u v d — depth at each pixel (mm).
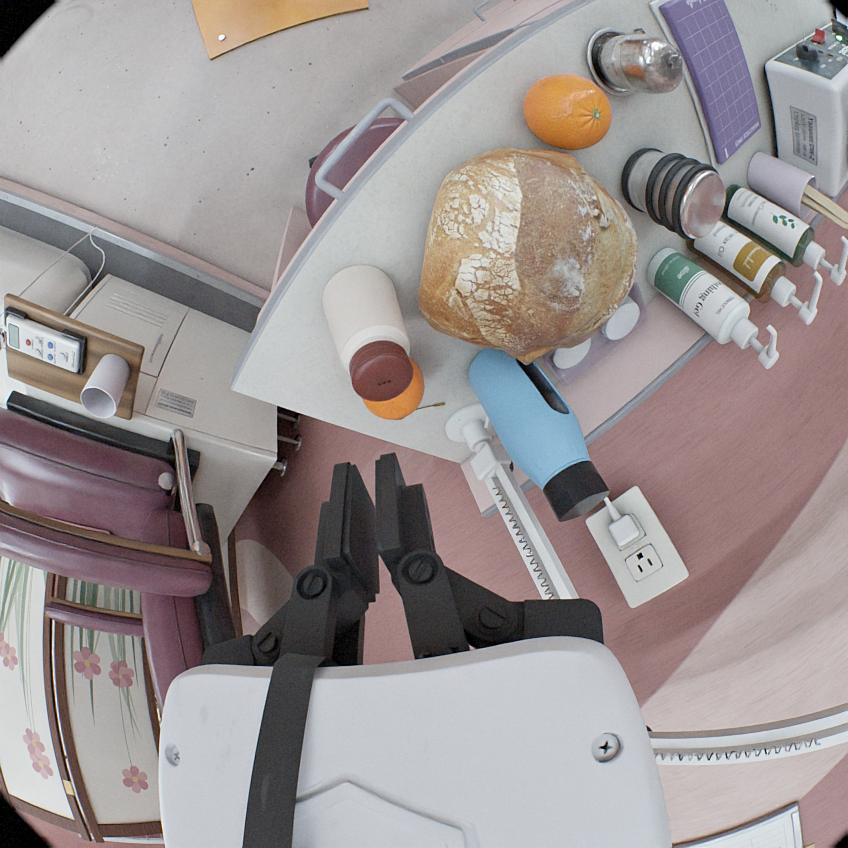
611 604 326
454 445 477
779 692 147
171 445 556
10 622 284
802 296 229
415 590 73
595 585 348
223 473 721
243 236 806
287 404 317
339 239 214
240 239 809
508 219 171
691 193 168
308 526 846
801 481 211
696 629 249
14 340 222
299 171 724
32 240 338
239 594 1164
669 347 343
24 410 301
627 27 102
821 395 206
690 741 140
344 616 82
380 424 390
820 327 210
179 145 503
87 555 261
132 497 455
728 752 109
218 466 697
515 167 156
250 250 850
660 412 351
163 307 711
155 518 467
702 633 242
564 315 211
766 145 187
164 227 659
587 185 160
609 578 339
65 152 283
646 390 352
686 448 319
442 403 395
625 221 196
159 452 548
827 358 202
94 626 480
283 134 619
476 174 165
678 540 298
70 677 365
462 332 240
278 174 707
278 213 799
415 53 530
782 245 205
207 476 708
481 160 164
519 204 165
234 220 755
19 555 172
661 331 354
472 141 182
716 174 155
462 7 419
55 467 330
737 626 217
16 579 384
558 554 393
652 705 243
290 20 342
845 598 132
